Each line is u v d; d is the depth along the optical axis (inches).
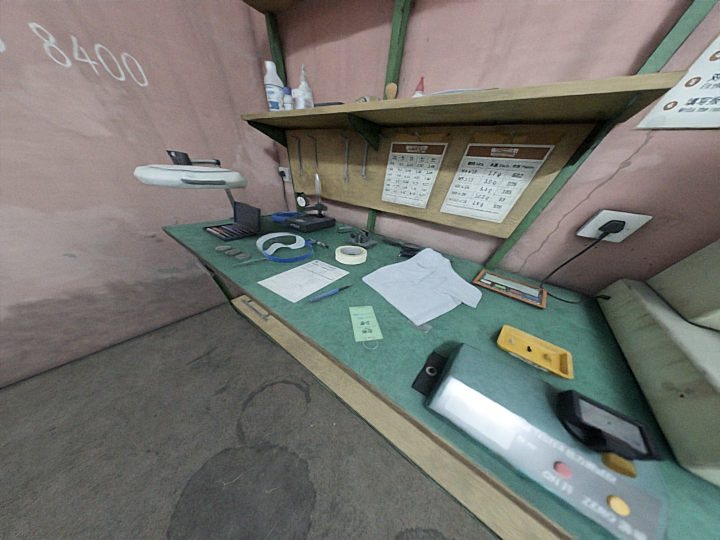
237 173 16.49
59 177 24.92
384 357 13.06
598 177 18.11
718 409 8.77
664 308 15.16
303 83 25.61
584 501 7.15
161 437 27.61
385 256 28.13
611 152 16.93
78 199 26.88
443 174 23.77
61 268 29.09
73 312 32.60
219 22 27.49
